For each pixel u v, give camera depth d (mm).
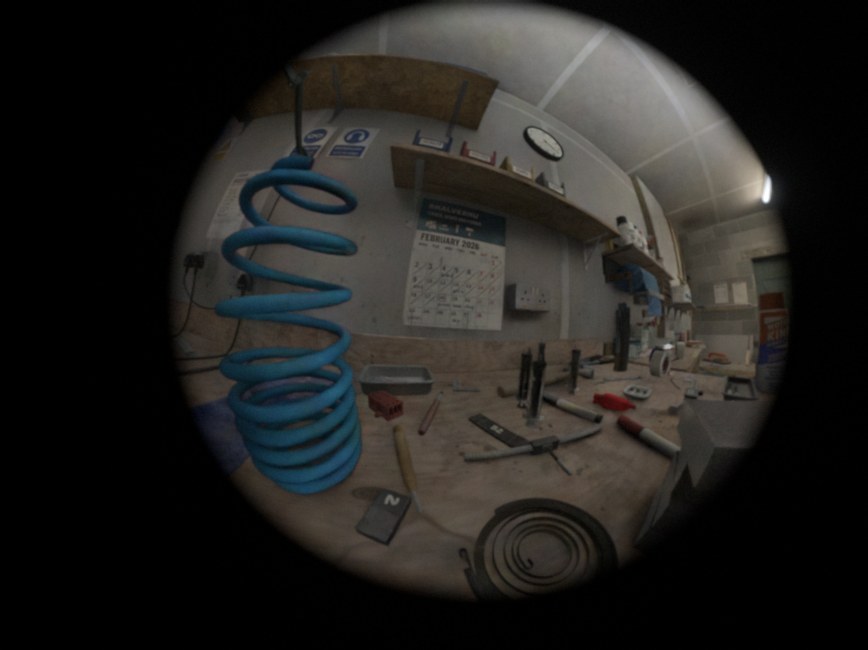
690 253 1724
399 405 225
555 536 52
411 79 325
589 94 607
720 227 1179
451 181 445
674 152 739
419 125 500
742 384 138
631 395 267
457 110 486
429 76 323
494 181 438
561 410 261
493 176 418
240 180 224
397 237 456
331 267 383
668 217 1613
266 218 296
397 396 280
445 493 98
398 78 310
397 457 128
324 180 77
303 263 351
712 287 1395
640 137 783
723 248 1186
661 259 891
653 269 837
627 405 214
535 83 629
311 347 332
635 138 814
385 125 449
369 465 112
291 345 309
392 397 233
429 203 493
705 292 1503
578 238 715
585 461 131
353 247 115
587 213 524
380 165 443
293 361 68
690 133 485
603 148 1042
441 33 297
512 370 522
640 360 581
